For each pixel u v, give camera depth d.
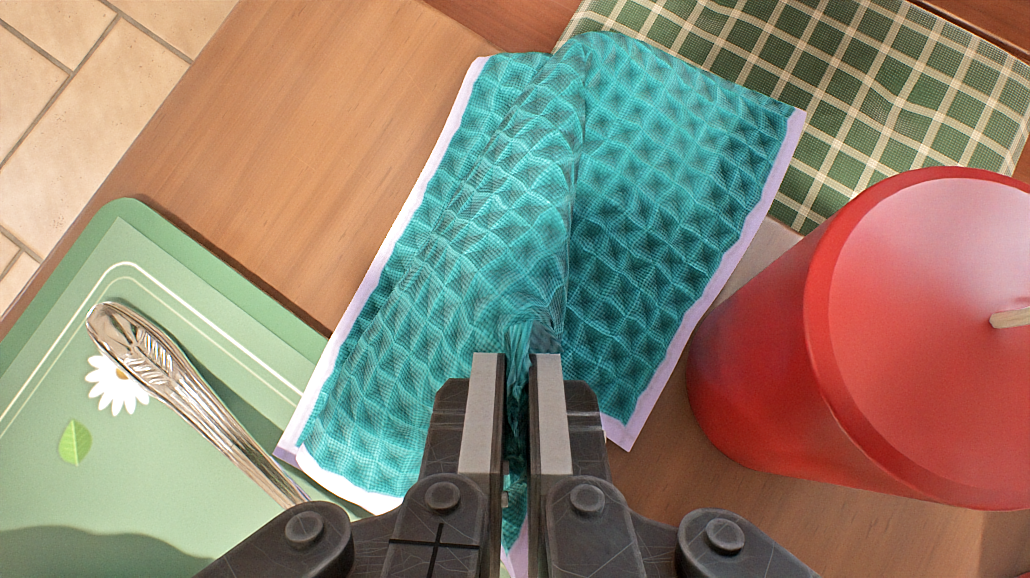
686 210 0.180
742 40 0.489
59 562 0.175
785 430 0.111
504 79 0.192
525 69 0.192
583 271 0.173
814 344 0.091
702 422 0.168
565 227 0.142
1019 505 0.084
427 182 0.193
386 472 0.154
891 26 0.483
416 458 0.152
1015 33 0.510
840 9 0.489
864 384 0.087
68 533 0.176
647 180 0.179
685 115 0.186
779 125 0.189
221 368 0.183
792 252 0.110
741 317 0.127
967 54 0.474
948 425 0.084
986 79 0.469
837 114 0.470
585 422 0.109
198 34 1.093
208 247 0.197
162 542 0.174
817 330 0.091
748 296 0.128
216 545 0.173
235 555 0.076
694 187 0.181
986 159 0.457
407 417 0.145
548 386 0.111
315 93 0.206
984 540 0.163
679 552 0.078
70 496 0.179
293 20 0.212
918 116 0.469
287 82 0.208
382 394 0.148
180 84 0.211
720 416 0.148
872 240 0.091
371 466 0.154
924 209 0.091
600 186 0.177
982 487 0.084
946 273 0.087
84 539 0.176
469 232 0.146
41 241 1.032
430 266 0.150
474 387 0.111
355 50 0.208
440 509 0.081
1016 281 0.086
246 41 0.212
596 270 0.174
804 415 0.099
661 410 0.177
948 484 0.085
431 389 0.139
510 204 0.145
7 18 1.129
